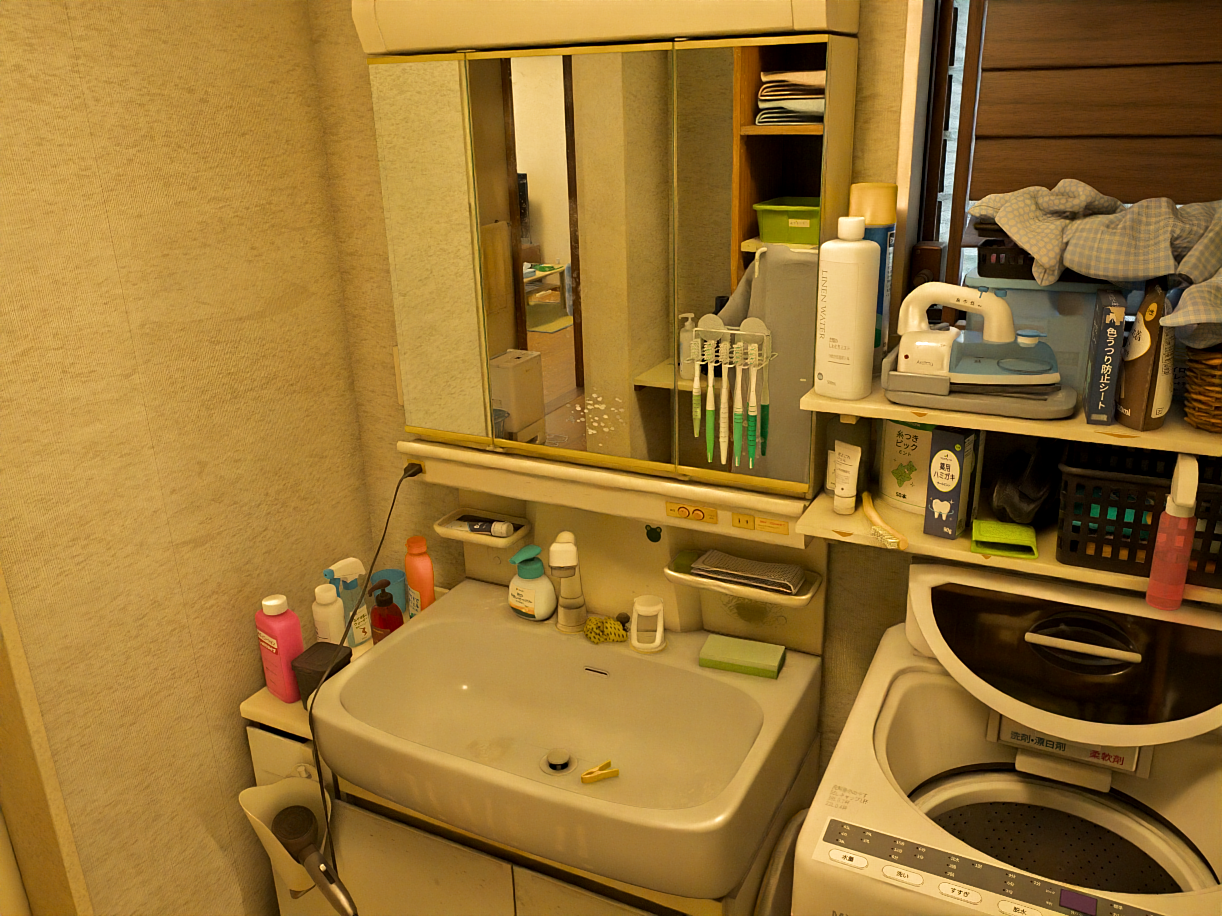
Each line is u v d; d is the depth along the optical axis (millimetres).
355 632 1989
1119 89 1324
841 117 1381
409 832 1699
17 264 1397
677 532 1765
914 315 1310
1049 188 1395
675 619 1815
